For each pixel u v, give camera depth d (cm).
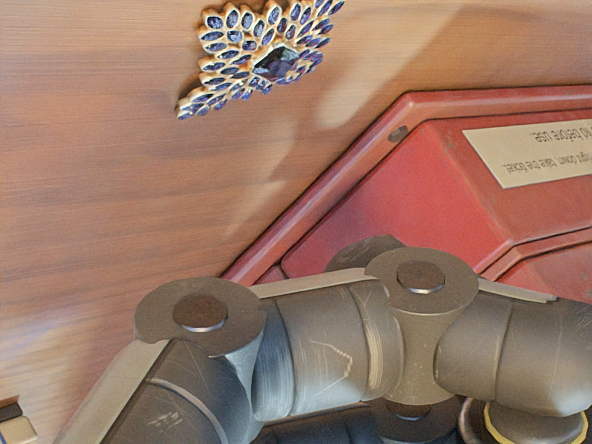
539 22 53.9
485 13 49.8
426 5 46.1
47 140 39.1
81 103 38.3
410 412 25.7
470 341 23.5
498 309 23.7
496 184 53.5
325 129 50.7
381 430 25.3
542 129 59.5
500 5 49.9
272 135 48.3
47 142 39.2
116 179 44.0
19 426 57.0
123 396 21.2
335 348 23.2
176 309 23.1
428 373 24.2
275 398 23.1
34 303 49.3
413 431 25.3
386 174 54.4
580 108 65.0
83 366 58.8
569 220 55.8
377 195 54.8
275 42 40.1
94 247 48.0
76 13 34.1
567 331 23.3
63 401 61.6
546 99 60.7
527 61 57.2
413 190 53.7
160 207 48.2
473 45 51.9
